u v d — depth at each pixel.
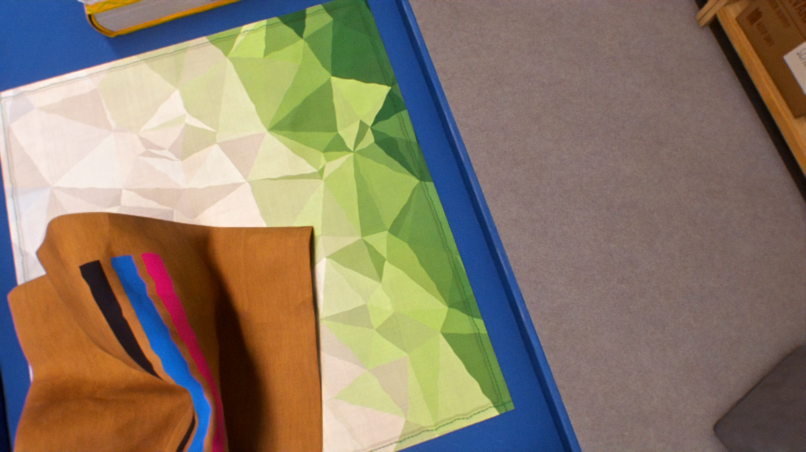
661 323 1.194
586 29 1.394
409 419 0.282
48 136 0.327
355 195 0.315
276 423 0.277
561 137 1.314
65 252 0.218
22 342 0.286
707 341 1.183
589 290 1.215
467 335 0.294
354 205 0.314
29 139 0.326
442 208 0.313
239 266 0.297
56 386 0.274
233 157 0.322
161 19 0.346
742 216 1.258
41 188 0.318
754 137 1.311
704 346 1.180
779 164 1.292
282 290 0.288
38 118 0.330
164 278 0.239
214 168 0.321
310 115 0.329
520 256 1.236
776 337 1.184
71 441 0.235
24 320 0.286
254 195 0.316
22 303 0.289
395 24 0.347
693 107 1.333
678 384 1.159
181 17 0.349
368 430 0.281
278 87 0.334
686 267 1.227
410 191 0.316
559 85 1.351
